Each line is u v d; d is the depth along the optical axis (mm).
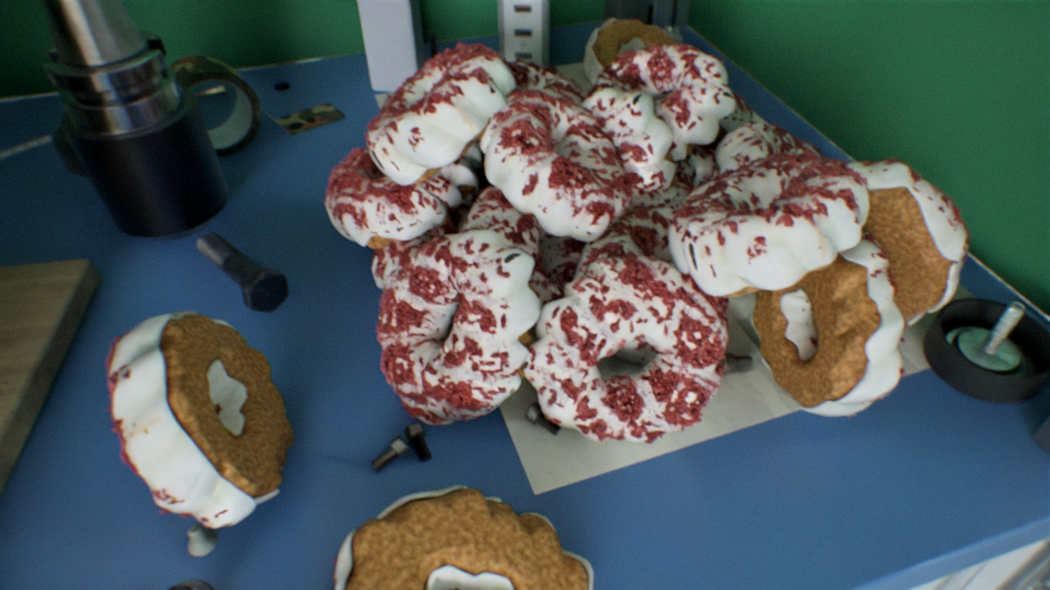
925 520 314
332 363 381
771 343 364
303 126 568
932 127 458
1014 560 410
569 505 319
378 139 366
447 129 356
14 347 364
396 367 341
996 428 351
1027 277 416
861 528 311
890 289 311
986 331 383
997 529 311
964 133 436
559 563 264
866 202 308
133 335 277
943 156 455
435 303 344
